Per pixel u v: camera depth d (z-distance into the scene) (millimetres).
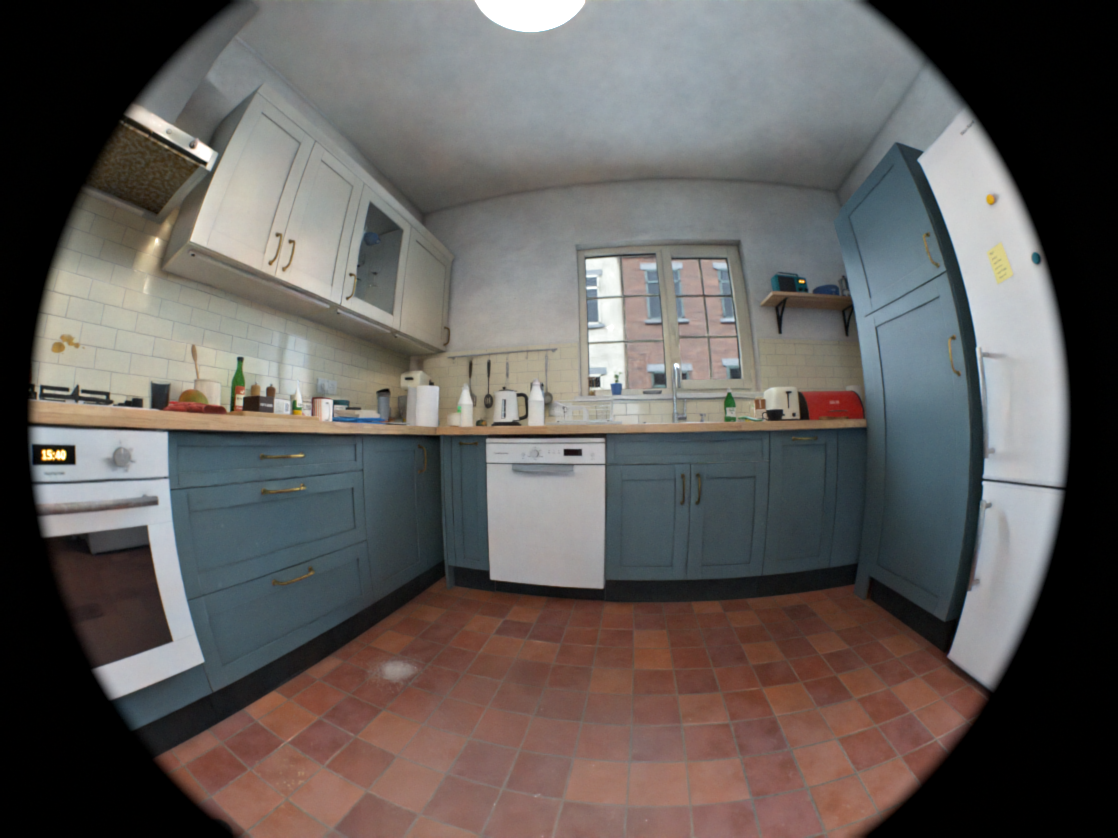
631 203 2254
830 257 1910
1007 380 454
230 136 689
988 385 539
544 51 1177
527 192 2436
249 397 946
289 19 651
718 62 1112
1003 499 456
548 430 1675
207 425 624
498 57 1203
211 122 730
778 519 1447
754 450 1502
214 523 649
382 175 2031
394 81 1257
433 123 1638
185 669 418
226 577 649
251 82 824
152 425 469
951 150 434
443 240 2573
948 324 705
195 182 589
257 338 1261
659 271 2278
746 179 2047
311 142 1067
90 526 285
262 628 730
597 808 490
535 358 2343
